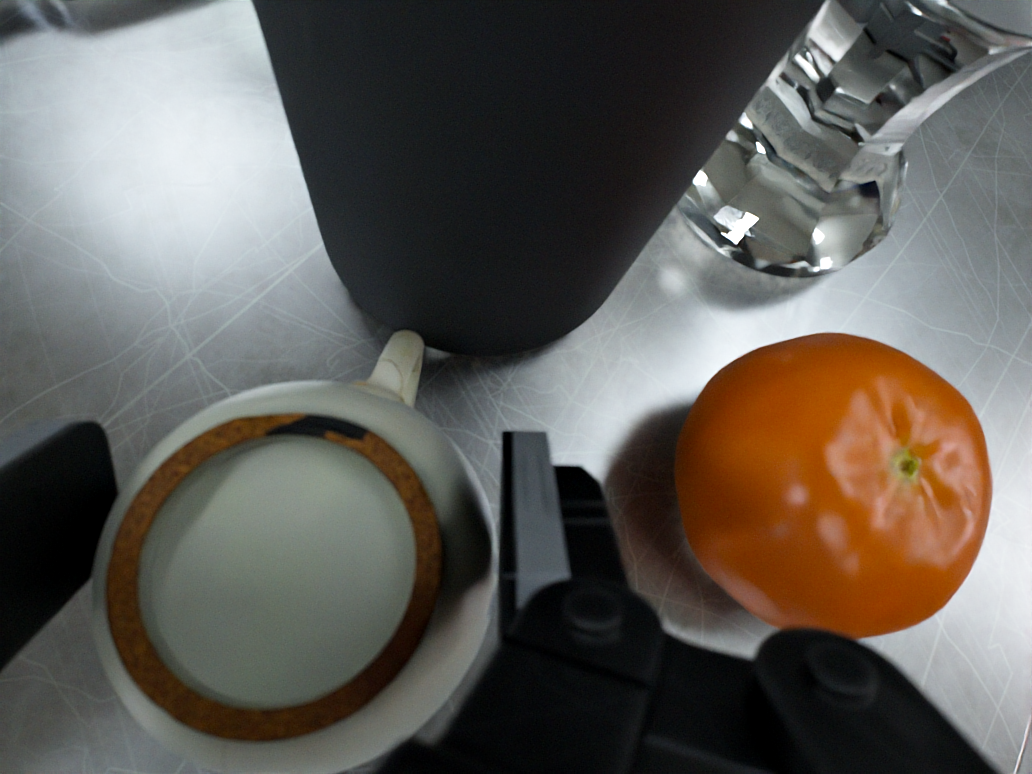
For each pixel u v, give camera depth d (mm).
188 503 83
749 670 57
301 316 159
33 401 145
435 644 85
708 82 72
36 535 82
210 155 167
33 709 130
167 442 89
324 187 109
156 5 176
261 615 81
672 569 157
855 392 119
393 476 84
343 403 93
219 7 179
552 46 62
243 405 91
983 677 163
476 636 95
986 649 165
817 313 183
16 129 161
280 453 87
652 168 87
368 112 79
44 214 156
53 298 151
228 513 84
